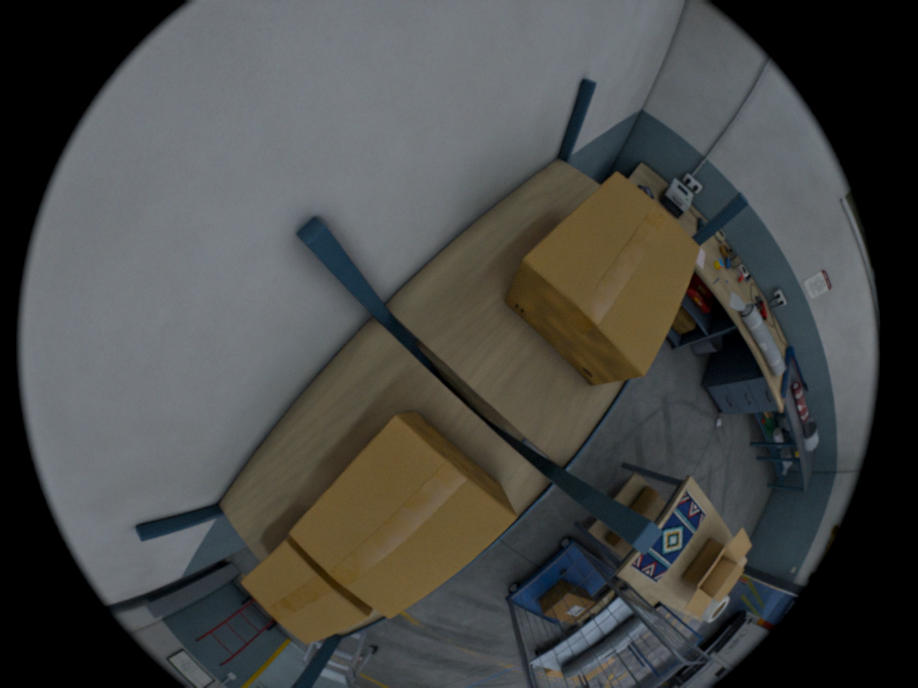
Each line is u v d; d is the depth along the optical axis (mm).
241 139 138
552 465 504
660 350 1911
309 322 439
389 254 493
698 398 1764
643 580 799
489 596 1492
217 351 285
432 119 294
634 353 357
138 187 74
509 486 501
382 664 1219
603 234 413
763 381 984
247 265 252
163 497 265
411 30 141
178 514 331
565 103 468
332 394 569
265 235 247
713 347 1696
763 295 1059
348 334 587
